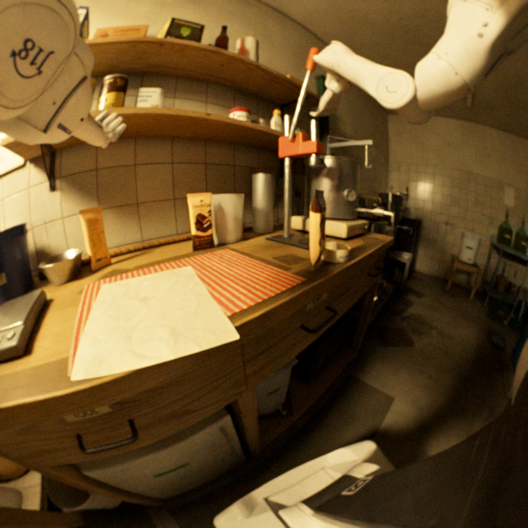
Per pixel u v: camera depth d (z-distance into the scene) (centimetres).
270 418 68.7
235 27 48.2
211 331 22.2
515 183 85.1
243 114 61.8
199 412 26.5
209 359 22.0
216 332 22.1
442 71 8.4
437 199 209.3
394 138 228.6
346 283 53.7
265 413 69.2
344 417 75.9
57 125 6.9
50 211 36.0
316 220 37.7
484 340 93.9
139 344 18.6
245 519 16.5
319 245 39.4
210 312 25.7
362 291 69.8
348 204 70.7
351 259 48.7
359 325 102.8
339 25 59.3
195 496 34.6
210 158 73.6
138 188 58.0
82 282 33.5
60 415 7.9
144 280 35.5
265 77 58.2
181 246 62.7
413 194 237.4
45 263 30.3
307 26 69.2
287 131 56.8
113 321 21.9
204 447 34.1
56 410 7.6
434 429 50.0
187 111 42.1
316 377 90.2
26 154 17.7
